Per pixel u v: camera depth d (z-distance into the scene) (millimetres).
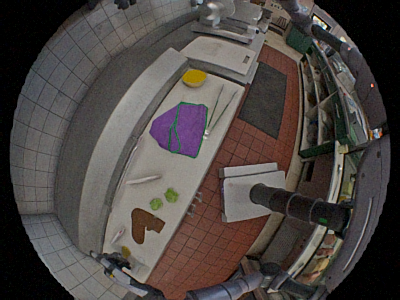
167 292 969
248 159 1302
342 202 164
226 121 433
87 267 183
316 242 423
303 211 350
